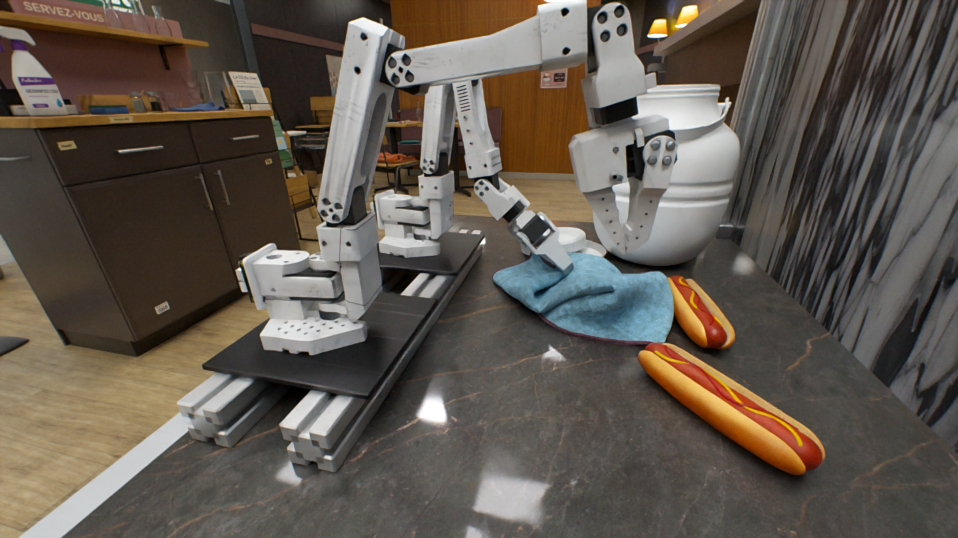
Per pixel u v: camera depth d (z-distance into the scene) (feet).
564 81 14.650
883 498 0.844
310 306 1.211
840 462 0.928
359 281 1.065
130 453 0.989
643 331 1.410
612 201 0.940
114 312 4.803
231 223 6.114
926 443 0.975
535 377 1.226
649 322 1.438
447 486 0.883
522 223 1.583
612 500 0.847
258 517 0.822
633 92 0.793
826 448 0.965
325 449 0.900
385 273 1.728
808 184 1.654
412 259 1.752
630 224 0.989
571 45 0.766
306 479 0.904
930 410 1.024
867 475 0.895
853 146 1.405
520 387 1.184
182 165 5.282
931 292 1.053
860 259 1.320
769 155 2.014
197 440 1.013
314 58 17.193
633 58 0.767
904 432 1.008
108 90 5.559
